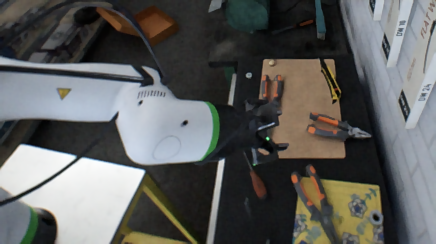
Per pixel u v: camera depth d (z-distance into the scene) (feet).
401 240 2.512
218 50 4.331
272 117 1.824
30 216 1.945
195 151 1.580
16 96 1.345
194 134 1.565
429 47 1.749
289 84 3.296
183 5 9.579
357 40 4.091
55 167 2.505
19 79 1.371
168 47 8.090
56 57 6.732
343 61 3.577
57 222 2.170
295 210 2.322
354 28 4.262
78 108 1.529
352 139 2.799
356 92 3.223
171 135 1.471
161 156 1.452
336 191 2.432
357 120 2.957
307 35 4.585
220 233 2.191
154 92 1.635
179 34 8.502
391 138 2.764
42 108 1.431
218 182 2.649
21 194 1.280
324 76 3.385
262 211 2.315
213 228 2.360
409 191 2.339
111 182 2.426
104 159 5.645
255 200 2.379
